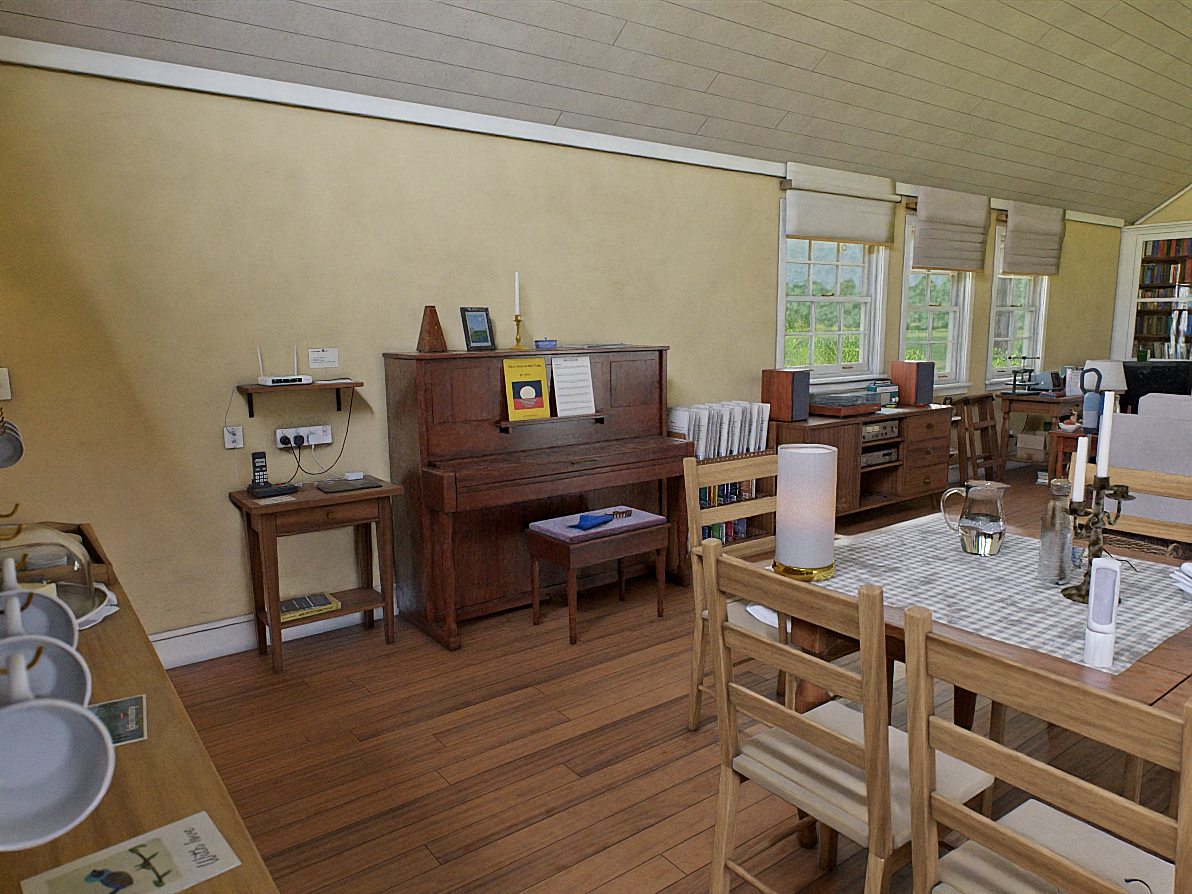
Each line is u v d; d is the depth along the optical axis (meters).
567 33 3.650
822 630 2.064
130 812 0.903
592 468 3.861
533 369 3.845
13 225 2.893
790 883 2.062
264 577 3.259
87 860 0.821
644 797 2.438
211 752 2.715
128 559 3.248
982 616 1.821
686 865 2.133
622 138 4.419
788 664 1.594
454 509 3.422
